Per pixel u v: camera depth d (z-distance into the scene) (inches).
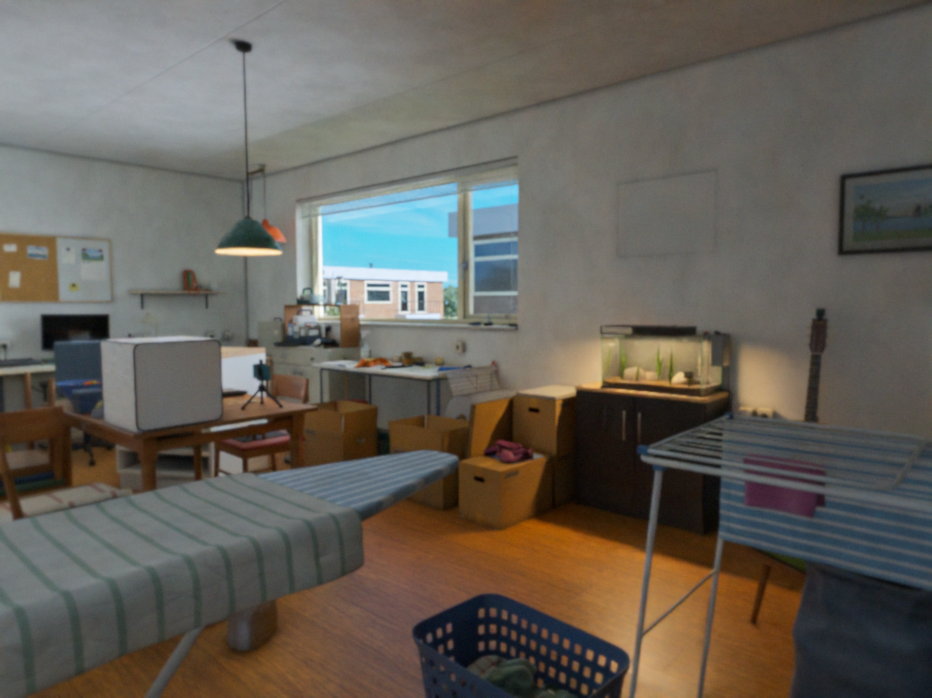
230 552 35.82
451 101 167.18
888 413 120.36
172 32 123.88
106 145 211.71
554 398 148.47
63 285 223.49
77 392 112.31
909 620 61.16
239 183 272.50
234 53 134.42
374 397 222.40
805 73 126.74
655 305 150.62
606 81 152.58
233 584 35.44
